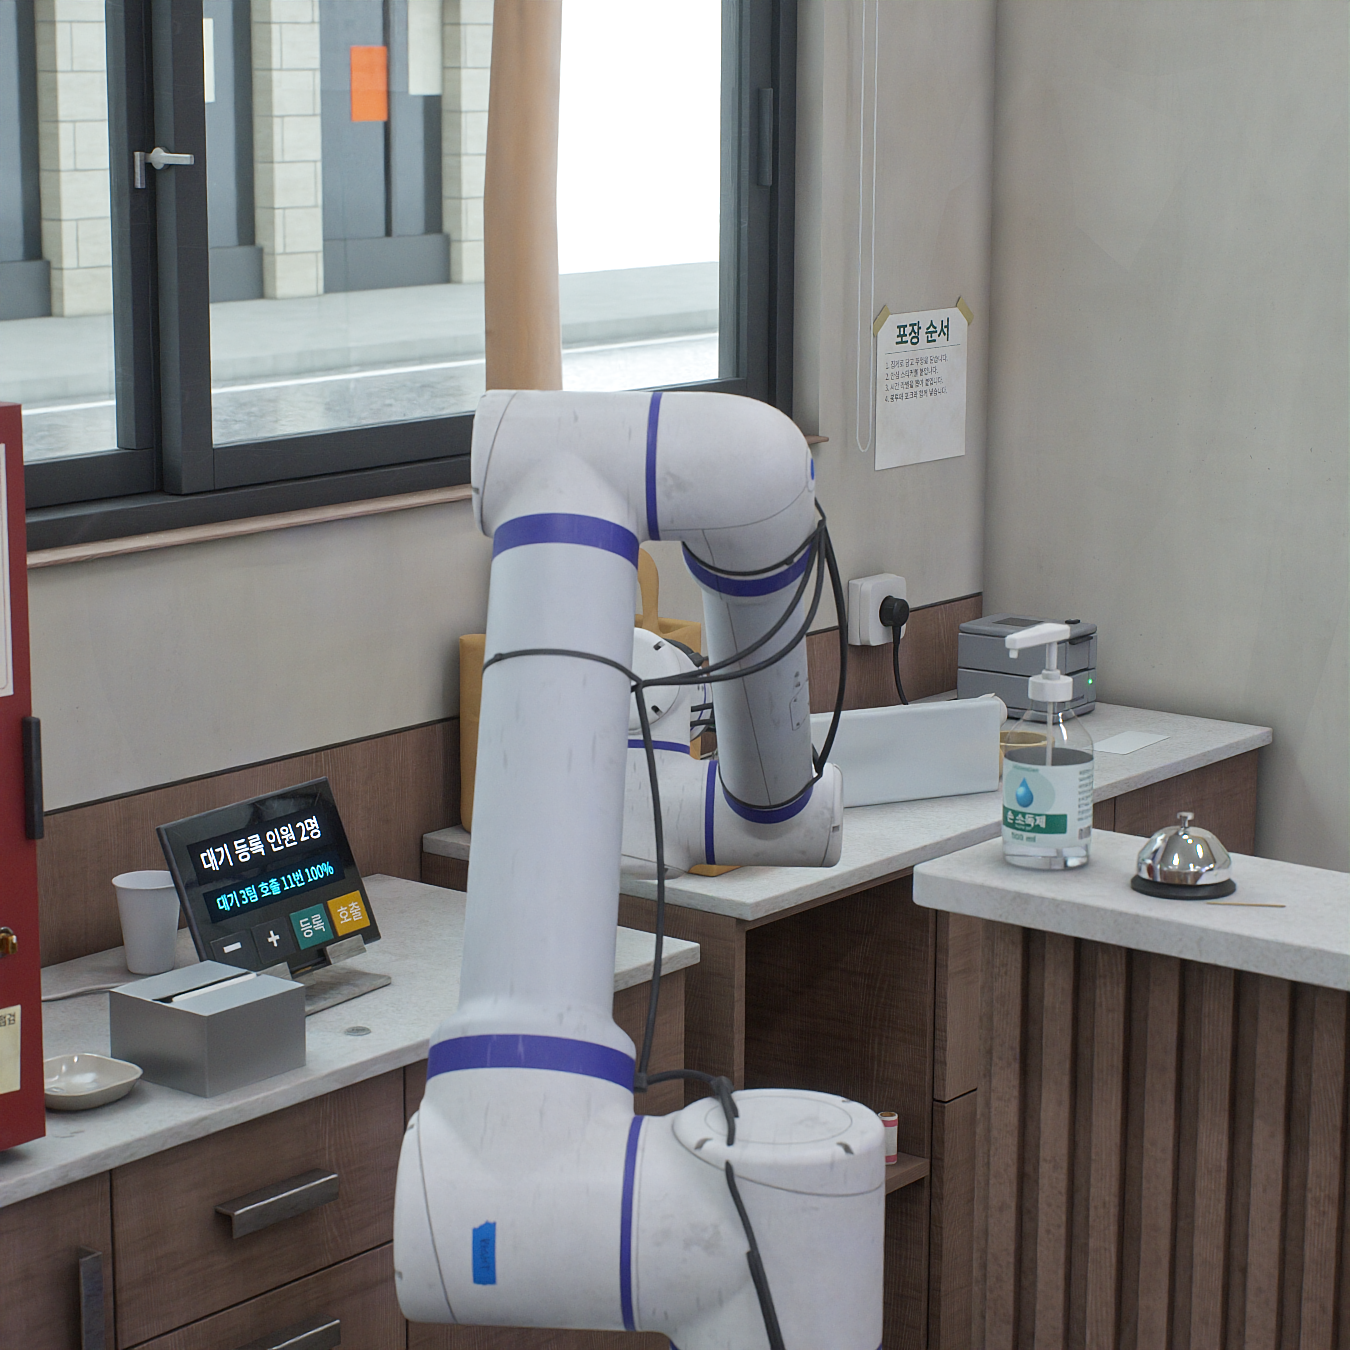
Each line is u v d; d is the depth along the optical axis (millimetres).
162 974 2956
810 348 4156
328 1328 2955
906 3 4203
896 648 4274
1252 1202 2665
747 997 3909
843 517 4232
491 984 2463
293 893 3151
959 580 4465
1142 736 4183
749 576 2681
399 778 3625
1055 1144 2777
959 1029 3766
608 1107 2432
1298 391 4171
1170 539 4318
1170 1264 2727
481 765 2548
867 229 4196
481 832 2521
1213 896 2627
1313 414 4162
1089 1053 2757
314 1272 2976
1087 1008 2751
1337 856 4233
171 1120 2791
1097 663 4417
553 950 2464
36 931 2665
